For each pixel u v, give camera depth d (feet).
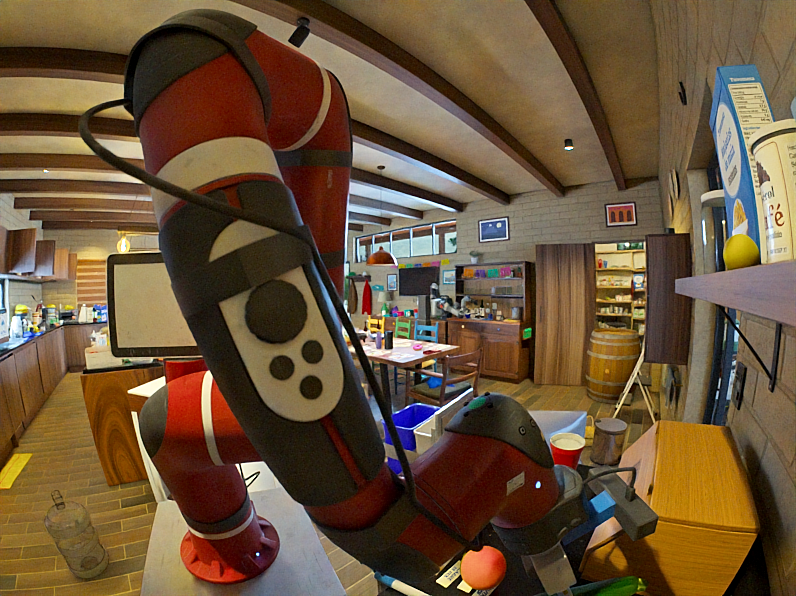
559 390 12.959
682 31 1.984
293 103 0.745
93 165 6.601
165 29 0.399
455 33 4.652
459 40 4.850
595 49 4.490
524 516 0.781
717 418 3.736
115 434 4.986
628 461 1.901
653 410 9.353
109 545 2.971
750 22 0.668
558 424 5.114
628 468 0.864
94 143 0.271
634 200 11.481
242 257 0.434
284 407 0.470
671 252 4.918
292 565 1.376
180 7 2.928
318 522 0.533
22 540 1.646
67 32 2.040
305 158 0.962
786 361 0.994
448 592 1.313
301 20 3.566
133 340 1.179
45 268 8.267
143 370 5.743
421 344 12.129
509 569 1.445
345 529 0.515
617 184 11.120
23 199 6.925
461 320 16.122
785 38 0.442
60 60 2.335
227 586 1.099
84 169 6.395
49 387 8.237
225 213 0.413
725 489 0.972
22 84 2.267
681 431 1.720
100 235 14.268
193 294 0.441
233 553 1.248
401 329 19.207
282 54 0.649
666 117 5.214
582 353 13.144
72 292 12.855
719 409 3.728
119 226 6.590
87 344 12.578
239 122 0.493
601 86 5.695
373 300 23.147
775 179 0.520
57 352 9.821
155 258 1.228
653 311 5.220
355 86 6.406
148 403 1.017
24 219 7.944
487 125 7.651
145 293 1.209
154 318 1.233
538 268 13.914
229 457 1.089
